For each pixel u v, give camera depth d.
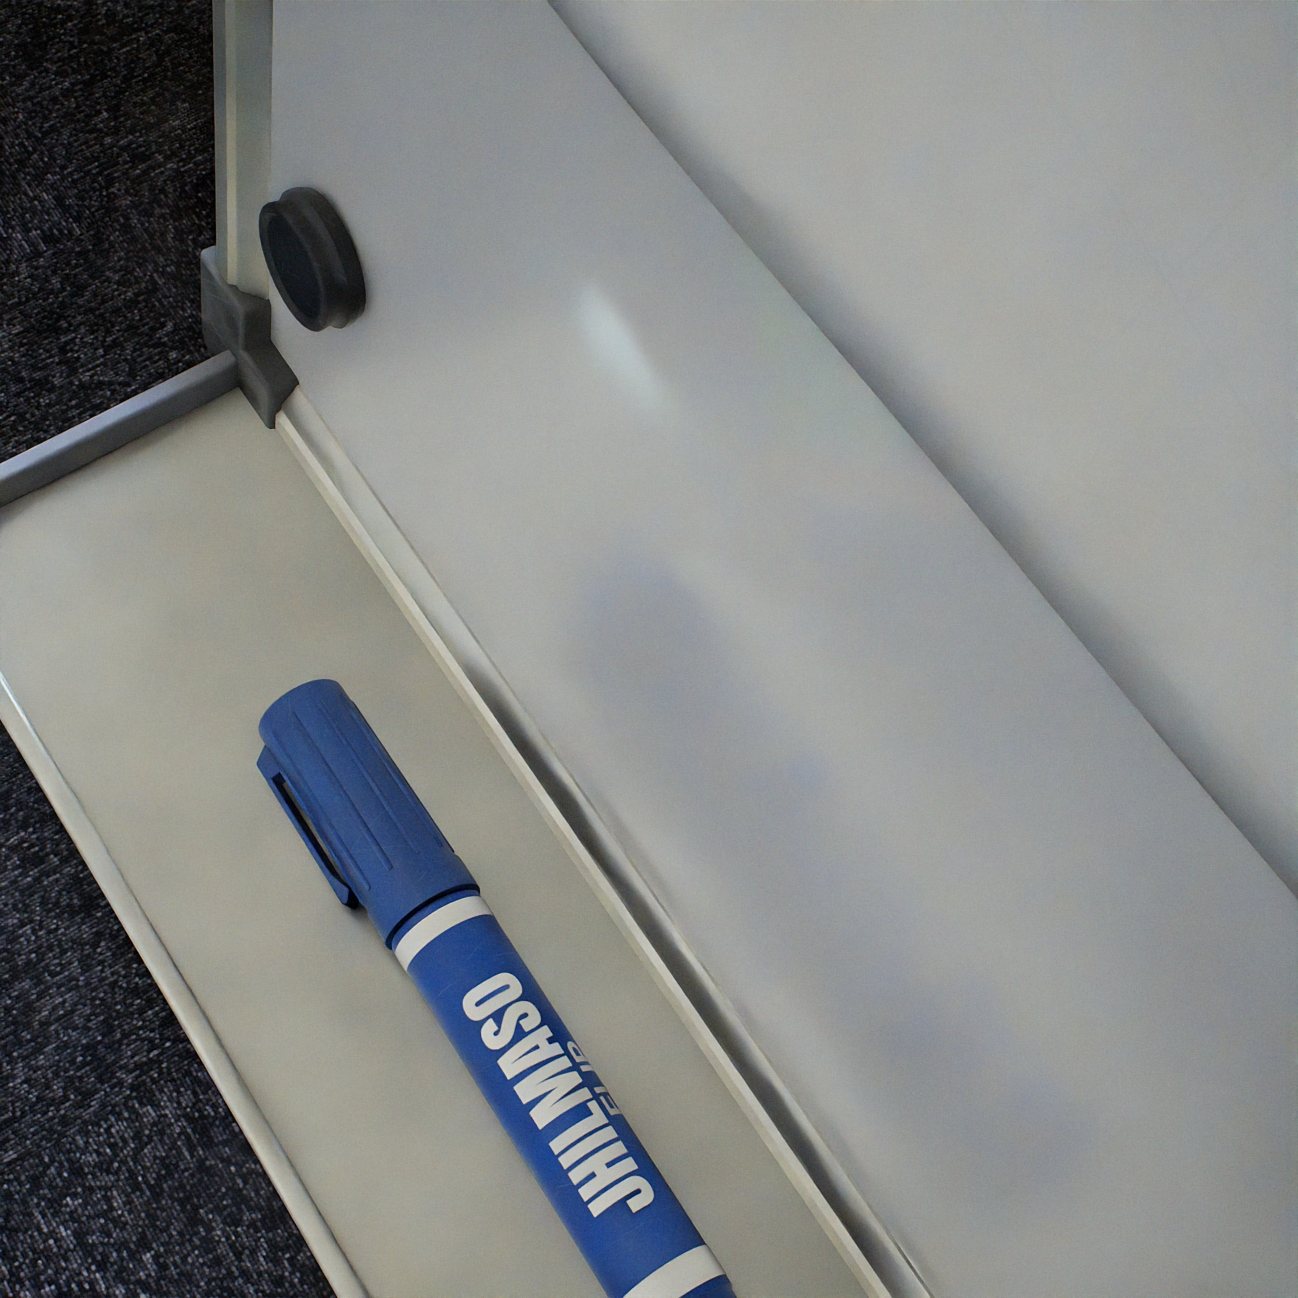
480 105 0.331
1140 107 0.211
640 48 0.277
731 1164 0.386
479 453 0.383
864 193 0.252
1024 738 0.278
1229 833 0.252
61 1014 1.251
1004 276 0.238
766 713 0.333
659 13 0.271
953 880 0.307
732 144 0.269
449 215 0.355
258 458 0.446
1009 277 0.237
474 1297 0.376
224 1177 1.212
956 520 0.271
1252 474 0.219
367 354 0.407
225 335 0.447
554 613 0.384
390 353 0.398
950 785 0.298
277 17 0.379
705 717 0.351
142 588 0.434
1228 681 0.234
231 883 0.408
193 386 0.446
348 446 0.434
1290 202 0.200
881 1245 0.372
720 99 0.267
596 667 0.378
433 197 0.357
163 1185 1.210
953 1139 0.339
